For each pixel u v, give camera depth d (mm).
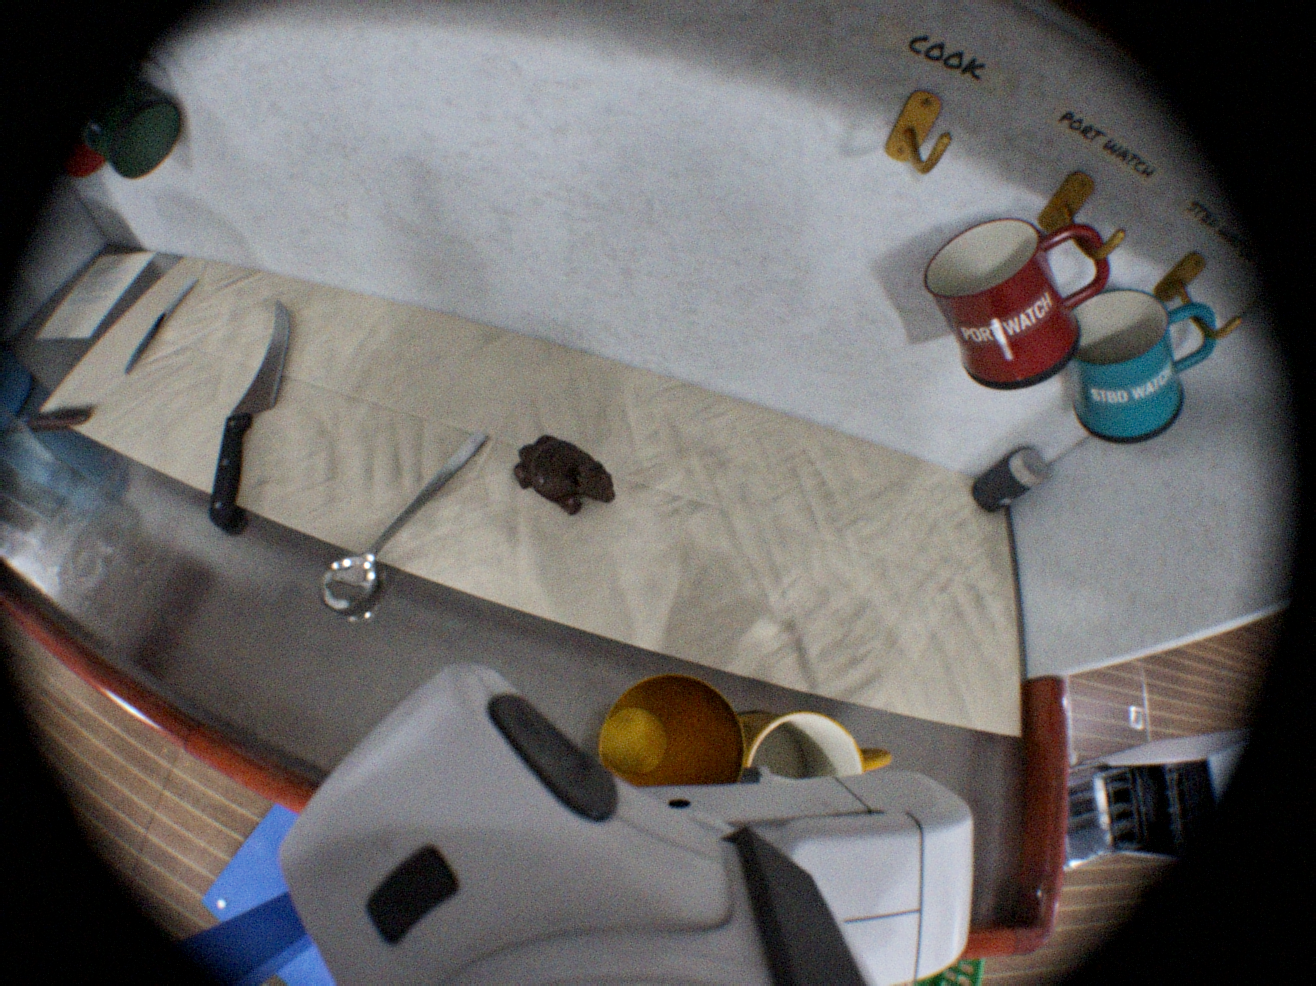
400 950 61
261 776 254
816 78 248
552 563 396
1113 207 241
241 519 370
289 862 74
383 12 255
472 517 405
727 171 317
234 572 347
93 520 339
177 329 458
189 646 311
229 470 373
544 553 399
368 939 63
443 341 499
